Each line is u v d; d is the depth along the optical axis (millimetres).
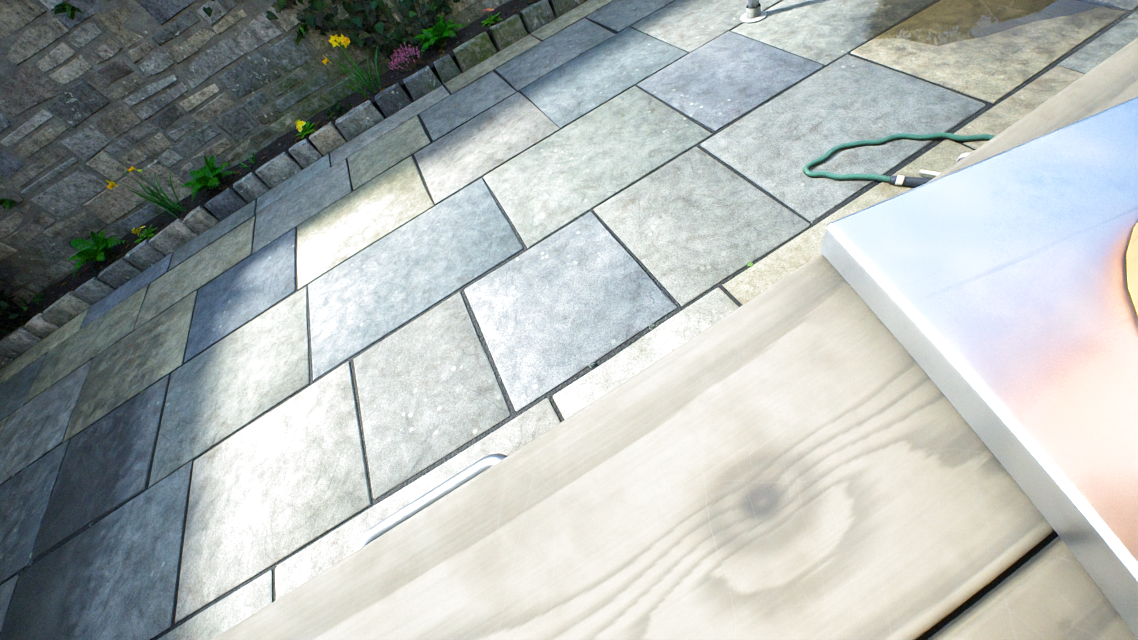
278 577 1059
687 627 108
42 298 2543
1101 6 1255
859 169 1201
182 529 1251
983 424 104
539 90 2073
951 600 94
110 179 2394
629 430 142
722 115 1527
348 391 1346
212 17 2139
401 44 2624
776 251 1137
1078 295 105
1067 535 89
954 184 135
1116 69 158
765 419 131
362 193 2056
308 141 2449
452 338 1334
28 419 1927
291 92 2544
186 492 1329
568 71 2091
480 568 132
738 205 1268
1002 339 106
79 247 2402
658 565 118
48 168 2220
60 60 1964
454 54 2499
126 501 1400
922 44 1415
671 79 1765
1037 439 92
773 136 1384
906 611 96
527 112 1984
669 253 1250
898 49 1437
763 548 112
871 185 1164
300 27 2346
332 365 1438
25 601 1283
